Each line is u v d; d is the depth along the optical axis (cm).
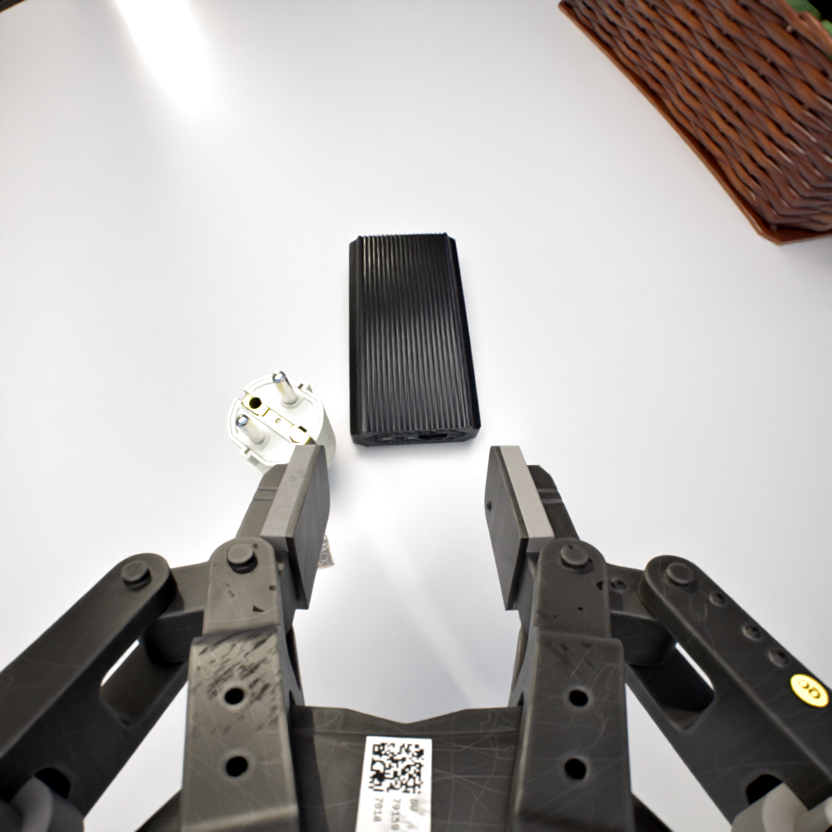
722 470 21.5
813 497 21.0
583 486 21.3
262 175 28.6
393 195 27.8
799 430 22.3
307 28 36.8
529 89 32.9
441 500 21.1
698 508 20.8
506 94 32.4
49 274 26.0
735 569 19.7
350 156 29.2
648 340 24.2
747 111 25.4
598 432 22.2
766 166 25.6
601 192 28.4
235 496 21.0
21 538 20.0
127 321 24.5
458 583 19.7
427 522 20.7
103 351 23.8
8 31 38.7
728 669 5.3
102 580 6.9
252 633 5.7
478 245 26.3
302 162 29.0
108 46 36.6
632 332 24.3
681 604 6.5
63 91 33.9
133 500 20.9
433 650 18.7
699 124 29.6
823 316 25.3
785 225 27.2
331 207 27.4
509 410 22.6
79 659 5.5
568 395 22.9
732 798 5.3
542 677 5.1
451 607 19.4
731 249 27.0
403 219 27.0
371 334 21.5
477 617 19.2
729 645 5.7
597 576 7.2
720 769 5.5
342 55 34.6
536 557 8.3
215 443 21.9
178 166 29.3
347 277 25.4
